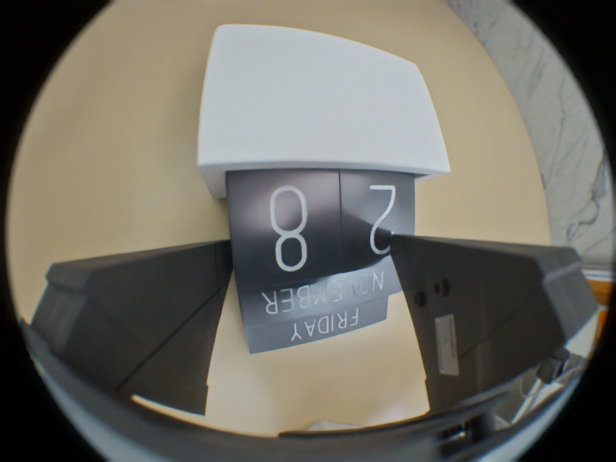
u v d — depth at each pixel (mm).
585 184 230
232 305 127
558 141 265
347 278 123
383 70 92
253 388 130
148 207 109
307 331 133
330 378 150
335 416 153
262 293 107
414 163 93
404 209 120
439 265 67
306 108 76
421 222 177
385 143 88
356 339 157
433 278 71
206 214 121
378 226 115
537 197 342
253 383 130
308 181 99
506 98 297
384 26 170
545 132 291
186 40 107
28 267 63
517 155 286
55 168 76
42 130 62
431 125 100
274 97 72
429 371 65
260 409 131
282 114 73
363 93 86
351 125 83
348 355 155
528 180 310
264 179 92
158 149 109
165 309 53
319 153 77
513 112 306
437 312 66
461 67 224
